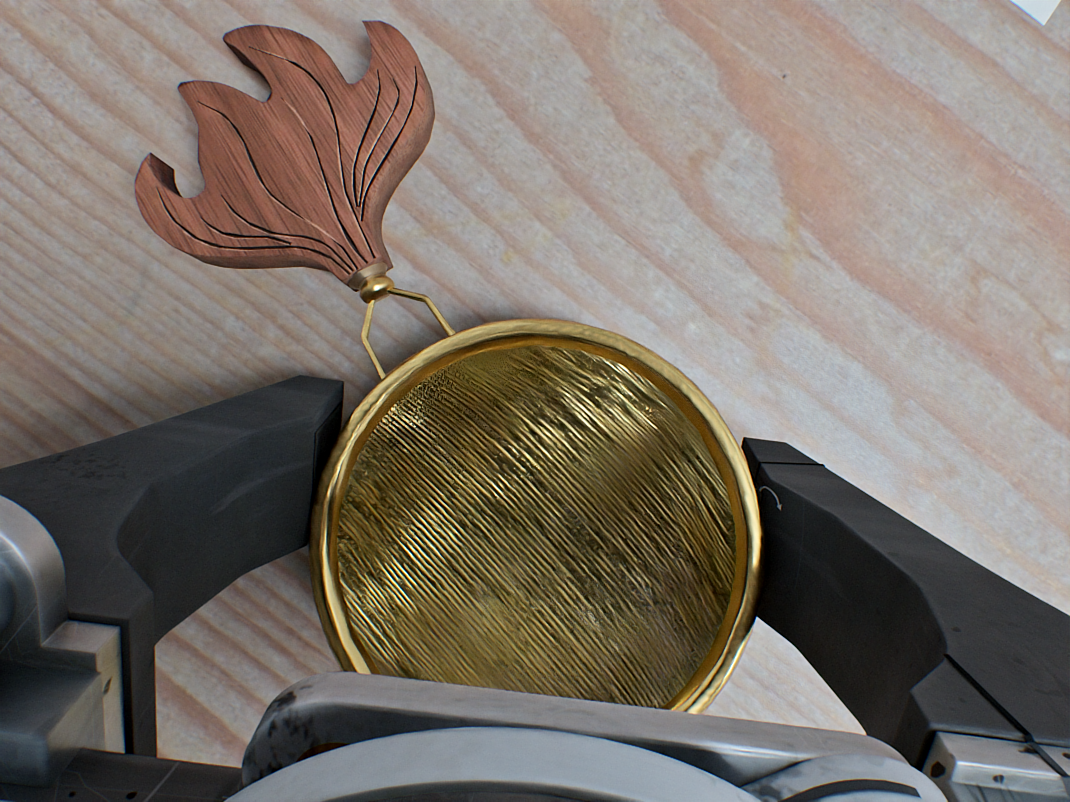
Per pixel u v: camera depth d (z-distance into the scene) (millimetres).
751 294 162
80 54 151
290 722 51
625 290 160
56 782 64
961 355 165
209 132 142
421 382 138
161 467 102
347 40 154
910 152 163
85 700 67
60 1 150
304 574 157
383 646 136
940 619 93
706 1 159
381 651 135
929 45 163
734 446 128
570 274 159
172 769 66
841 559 116
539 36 157
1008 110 164
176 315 154
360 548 140
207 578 115
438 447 153
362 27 154
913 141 163
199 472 107
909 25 162
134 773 65
